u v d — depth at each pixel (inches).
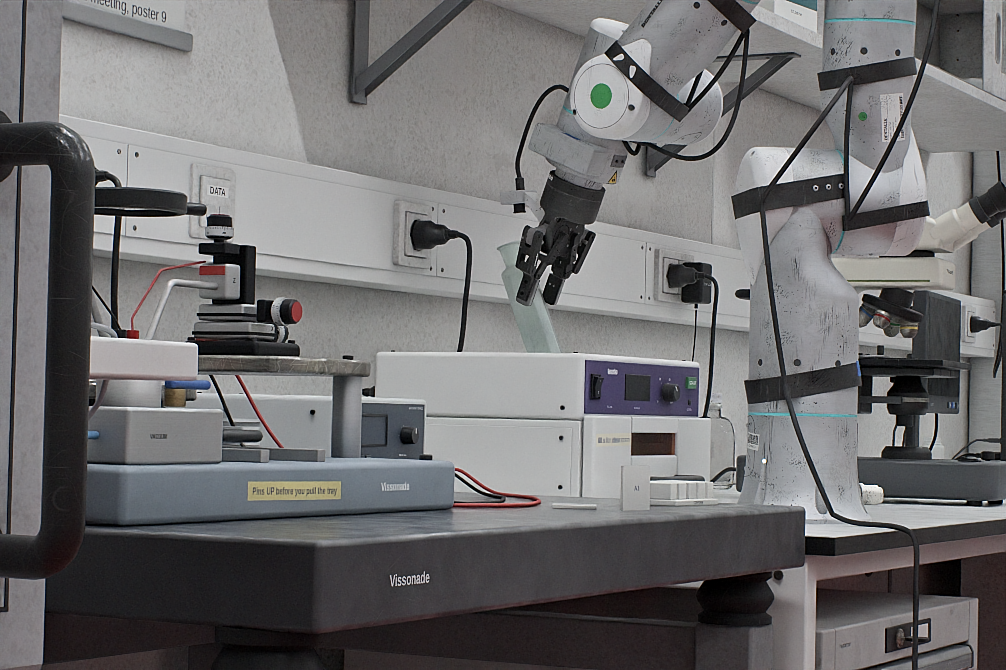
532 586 67.41
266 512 67.27
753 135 161.01
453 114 122.47
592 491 97.45
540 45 131.56
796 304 100.21
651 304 138.45
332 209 106.20
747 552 82.53
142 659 98.33
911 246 102.12
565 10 127.30
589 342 137.53
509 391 99.54
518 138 129.18
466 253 117.70
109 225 91.38
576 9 126.91
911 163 101.69
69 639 88.04
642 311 137.40
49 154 36.39
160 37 98.53
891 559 100.39
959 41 195.96
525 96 129.92
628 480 79.61
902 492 126.26
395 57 111.88
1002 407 170.37
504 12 127.60
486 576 64.86
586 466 97.59
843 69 100.84
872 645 96.81
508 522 69.02
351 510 71.54
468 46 123.92
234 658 58.22
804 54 140.62
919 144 191.57
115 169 91.71
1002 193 126.27
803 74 148.74
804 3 143.28
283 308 76.76
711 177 154.26
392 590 60.21
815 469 97.03
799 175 100.45
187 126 101.04
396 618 60.43
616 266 133.90
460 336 111.38
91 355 48.31
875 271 129.40
